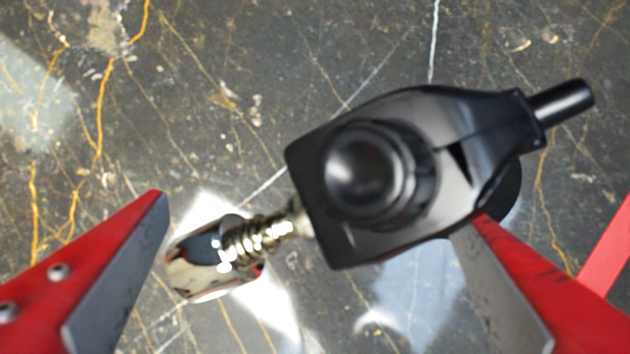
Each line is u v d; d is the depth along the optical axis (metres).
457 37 0.310
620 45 0.308
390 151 0.069
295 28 0.311
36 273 0.078
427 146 0.081
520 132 0.083
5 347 0.063
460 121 0.082
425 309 0.288
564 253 0.291
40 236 0.296
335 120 0.090
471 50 0.308
